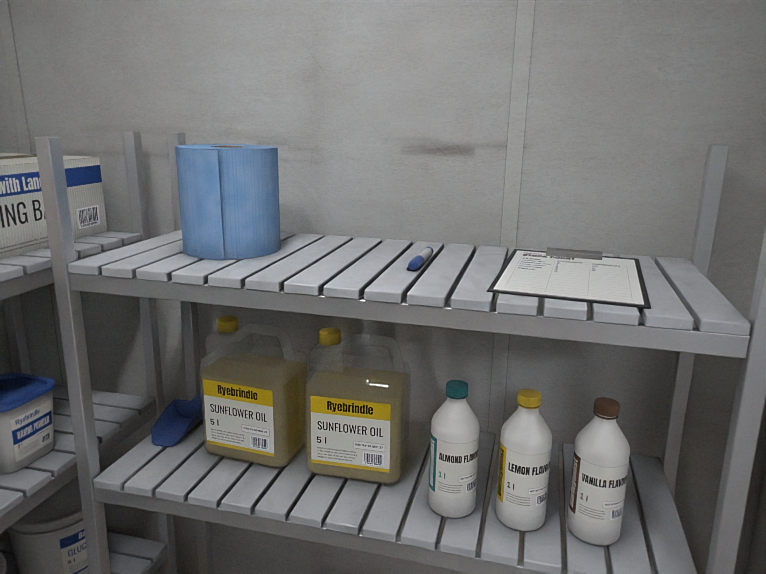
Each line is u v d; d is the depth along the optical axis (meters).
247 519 1.114
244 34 1.365
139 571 1.564
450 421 1.039
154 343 1.525
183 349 1.620
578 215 1.278
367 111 1.337
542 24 1.206
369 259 1.132
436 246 1.252
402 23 1.273
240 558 1.747
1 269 1.103
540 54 1.220
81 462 1.175
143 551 1.633
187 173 1.089
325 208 1.418
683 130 1.190
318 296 0.966
